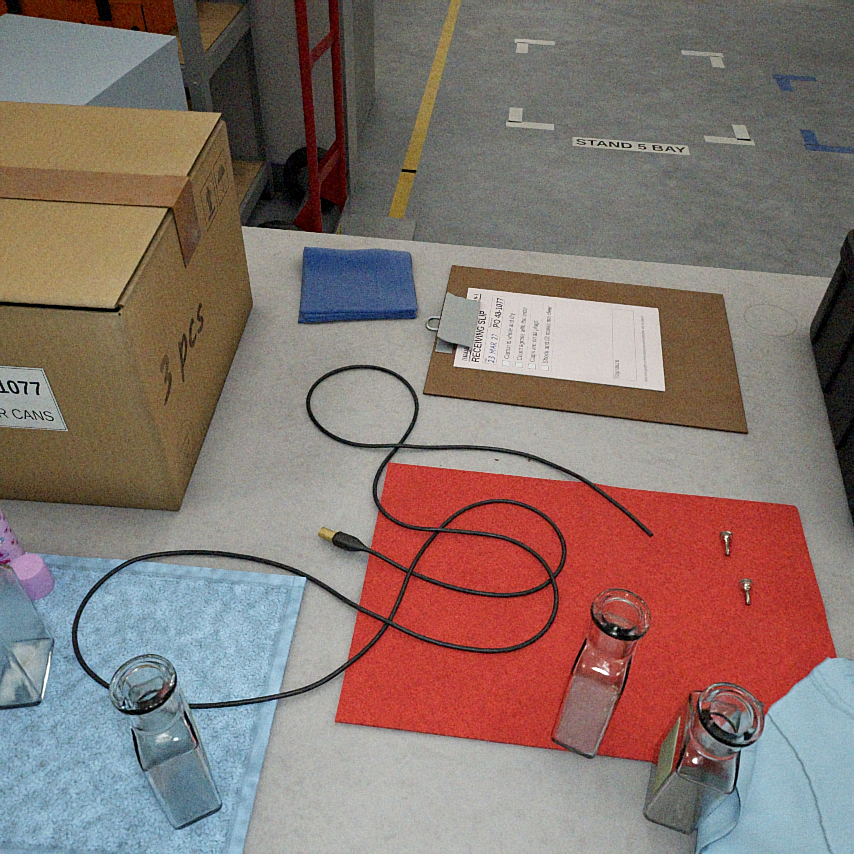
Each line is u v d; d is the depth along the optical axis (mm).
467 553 672
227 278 797
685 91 3309
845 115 3186
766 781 545
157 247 610
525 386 822
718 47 3659
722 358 861
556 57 3528
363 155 2851
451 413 796
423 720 572
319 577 658
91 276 568
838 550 690
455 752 560
